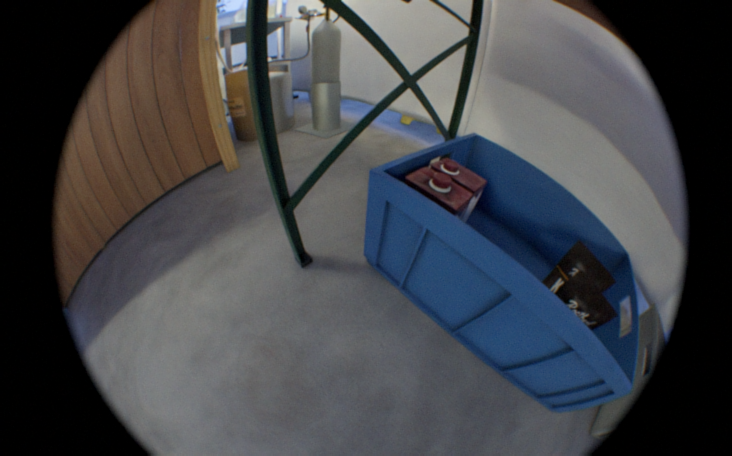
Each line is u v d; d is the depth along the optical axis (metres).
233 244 0.409
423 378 0.254
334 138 0.854
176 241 0.388
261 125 0.174
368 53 0.803
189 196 0.526
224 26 0.457
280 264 0.389
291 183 0.588
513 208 0.458
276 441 0.148
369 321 0.324
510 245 0.450
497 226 0.498
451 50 0.295
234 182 0.586
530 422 0.146
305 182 0.288
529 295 0.150
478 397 0.218
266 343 0.273
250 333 0.279
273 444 0.142
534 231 0.429
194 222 0.444
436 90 0.705
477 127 0.667
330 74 0.703
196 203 0.502
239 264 0.375
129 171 0.315
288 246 0.423
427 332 0.313
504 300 0.180
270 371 0.239
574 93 0.283
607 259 0.244
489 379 0.239
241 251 0.399
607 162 0.290
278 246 0.420
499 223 0.508
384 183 0.244
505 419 0.171
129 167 0.309
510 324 0.193
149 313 0.229
